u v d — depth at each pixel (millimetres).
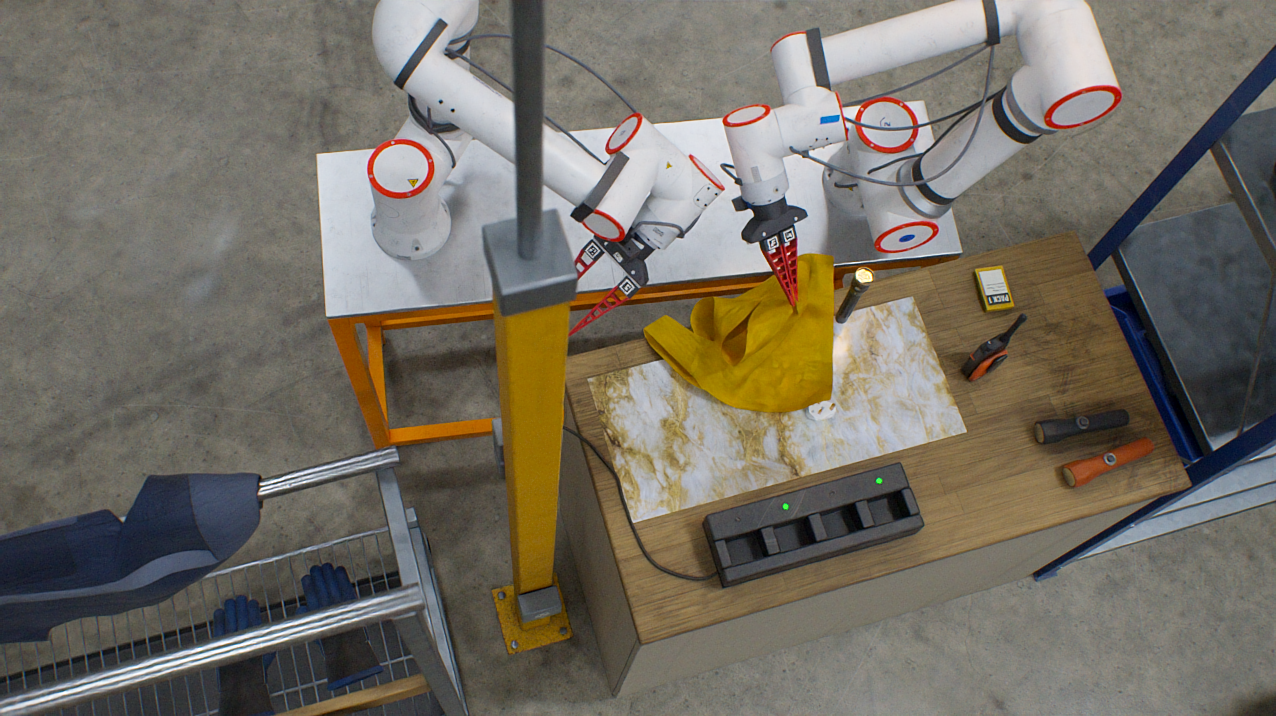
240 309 3349
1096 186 3625
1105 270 3531
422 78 1892
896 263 2511
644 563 2234
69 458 3182
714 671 3083
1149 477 2342
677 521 2264
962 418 2364
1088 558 3235
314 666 3031
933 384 2384
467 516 3185
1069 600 3193
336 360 3313
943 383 2386
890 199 2286
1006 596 3188
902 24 2063
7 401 3226
